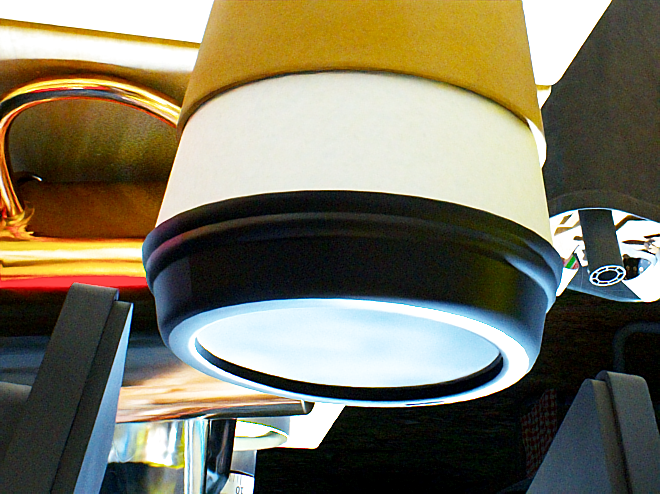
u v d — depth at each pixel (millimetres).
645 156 1435
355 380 175
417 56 151
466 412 4957
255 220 137
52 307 311
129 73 302
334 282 134
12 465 98
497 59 160
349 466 6449
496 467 6409
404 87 149
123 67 299
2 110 299
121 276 315
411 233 137
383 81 148
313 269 135
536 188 159
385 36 151
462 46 156
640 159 1425
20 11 273
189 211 143
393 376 172
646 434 123
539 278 151
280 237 136
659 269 1526
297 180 139
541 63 294
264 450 5894
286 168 140
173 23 277
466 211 140
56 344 110
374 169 140
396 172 140
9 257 316
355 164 140
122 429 487
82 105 320
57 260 316
